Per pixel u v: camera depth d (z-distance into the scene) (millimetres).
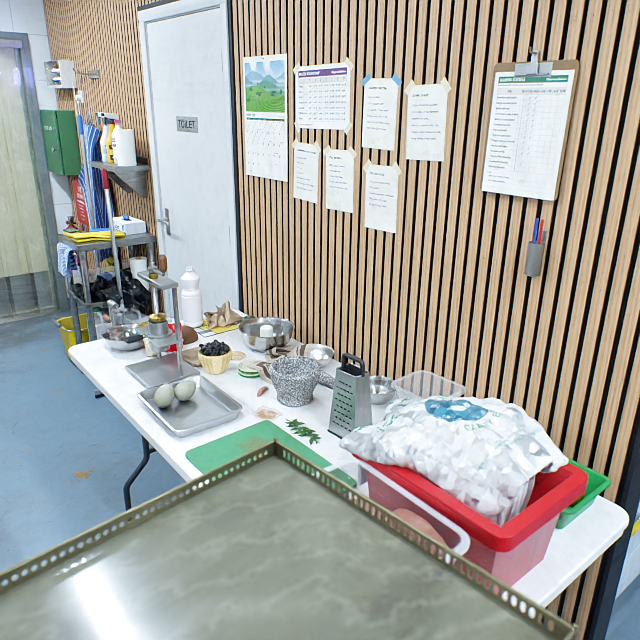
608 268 1356
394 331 1973
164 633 559
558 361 1512
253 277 2623
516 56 1433
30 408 3247
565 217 1411
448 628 569
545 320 1514
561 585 1161
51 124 4042
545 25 1349
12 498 2514
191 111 2747
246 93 2345
